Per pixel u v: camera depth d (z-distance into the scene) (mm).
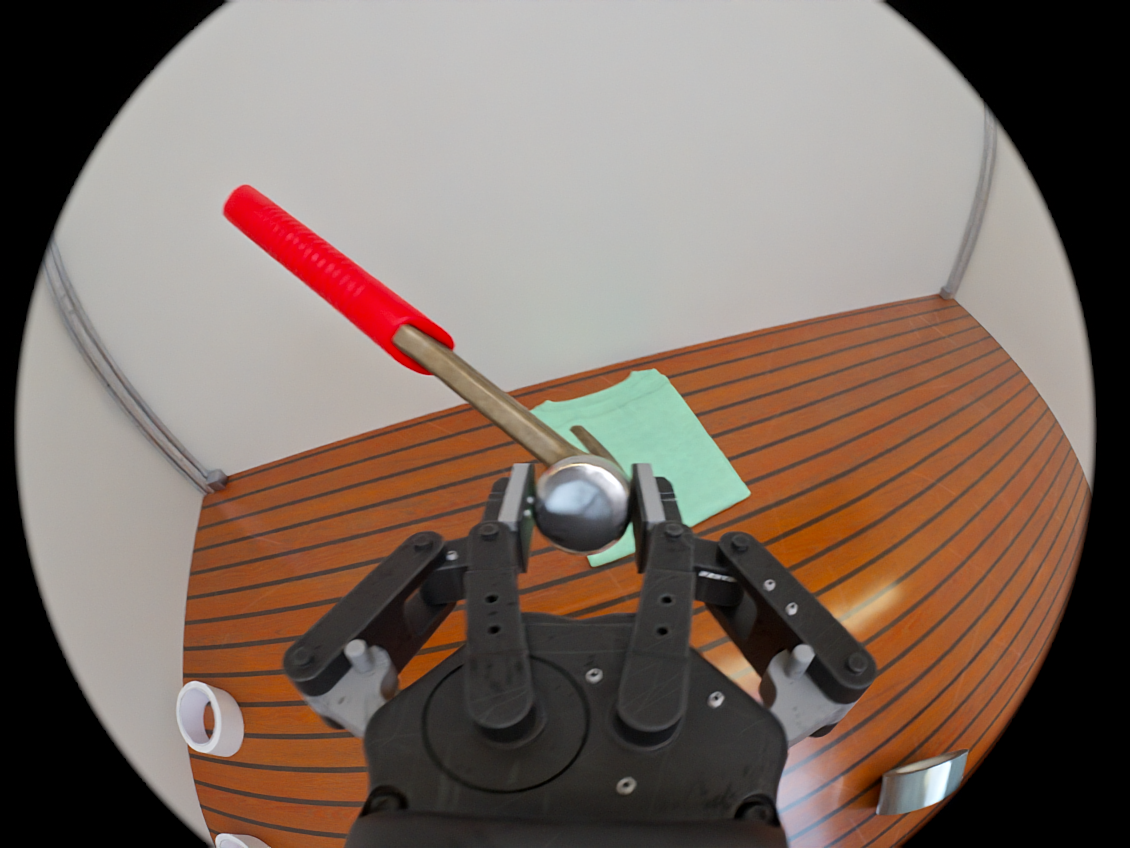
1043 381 523
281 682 397
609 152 429
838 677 66
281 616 456
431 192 414
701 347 700
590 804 52
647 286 592
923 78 338
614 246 530
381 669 84
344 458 618
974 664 297
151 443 475
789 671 75
